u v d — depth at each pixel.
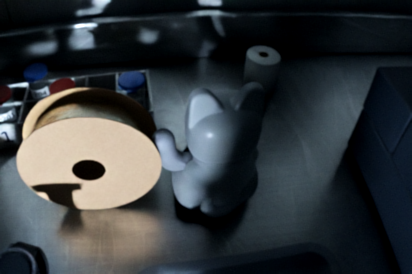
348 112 0.452
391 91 0.298
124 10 0.562
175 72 0.559
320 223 0.341
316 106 0.469
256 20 0.523
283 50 0.558
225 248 0.342
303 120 0.453
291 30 0.530
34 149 0.325
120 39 0.560
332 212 0.348
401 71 0.310
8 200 0.417
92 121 0.302
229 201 0.355
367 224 0.327
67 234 0.376
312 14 0.507
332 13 0.504
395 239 0.288
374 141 0.337
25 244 0.310
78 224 0.384
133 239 0.364
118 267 0.342
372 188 0.341
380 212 0.321
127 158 0.336
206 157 0.316
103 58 0.586
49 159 0.335
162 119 0.487
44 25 0.557
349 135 0.422
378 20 0.497
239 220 0.362
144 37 0.556
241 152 0.310
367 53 0.547
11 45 0.571
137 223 0.377
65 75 0.587
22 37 0.560
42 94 0.480
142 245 0.357
